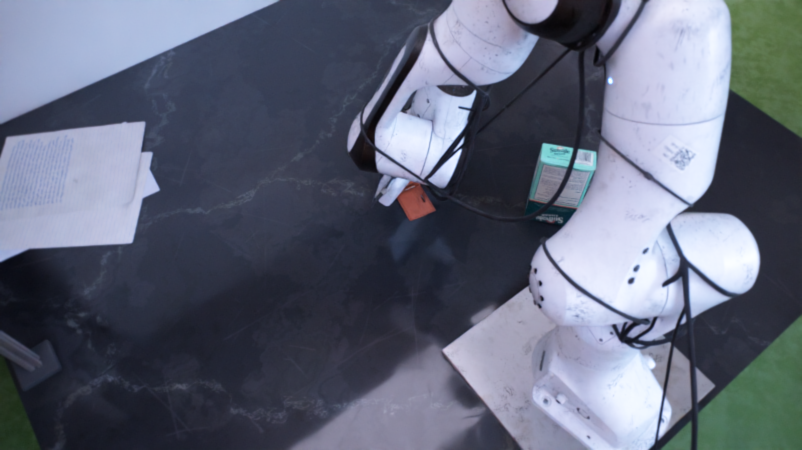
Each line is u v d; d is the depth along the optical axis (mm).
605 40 547
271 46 1386
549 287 633
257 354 983
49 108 1280
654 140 546
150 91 1308
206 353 984
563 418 905
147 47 1344
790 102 2307
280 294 1042
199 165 1196
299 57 1366
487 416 928
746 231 649
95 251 1089
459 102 867
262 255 1084
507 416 916
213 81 1324
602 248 607
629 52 531
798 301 1034
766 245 1095
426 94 884
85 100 1293
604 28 518
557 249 639
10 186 1166
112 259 1080
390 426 920
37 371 955
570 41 545
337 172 1187
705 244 632
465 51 689
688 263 611
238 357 980
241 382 957
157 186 1167
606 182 600
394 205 1143
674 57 510
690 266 613
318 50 1379
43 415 930
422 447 903
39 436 912
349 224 1120
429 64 723
